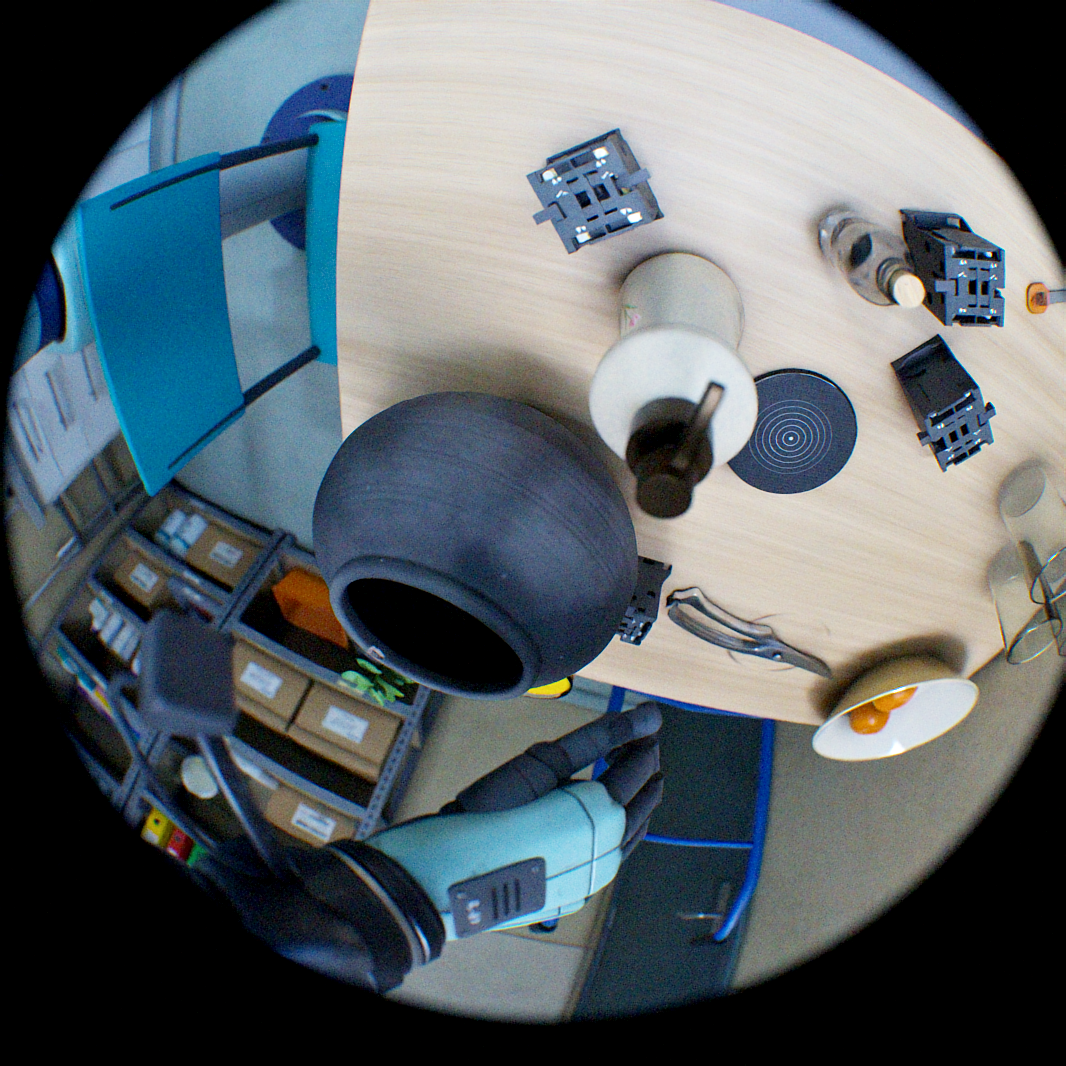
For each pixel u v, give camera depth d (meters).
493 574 0.234
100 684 1.147
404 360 0.360
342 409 0.407
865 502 0.336
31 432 0.726
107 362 0.348
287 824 1.272
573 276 0.292
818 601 0.414
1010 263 0.186
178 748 1.272
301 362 0.696
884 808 0.486
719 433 0.183
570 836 0.150
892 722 0.486
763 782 0.708
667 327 0.178
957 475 0.294
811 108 0.184
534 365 0.338
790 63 0.170
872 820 0.496
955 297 0.175
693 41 0.178
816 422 0.302
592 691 2.132
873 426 0.296
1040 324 0.197
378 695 0.430
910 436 0.291
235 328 1.321
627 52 0.192
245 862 0.089
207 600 1.639
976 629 0.386
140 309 0.369
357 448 0.259
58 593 1.262
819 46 0.155
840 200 0.215
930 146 0.167
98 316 0.313
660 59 0.191
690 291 0.224
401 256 0.306
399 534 0.234
